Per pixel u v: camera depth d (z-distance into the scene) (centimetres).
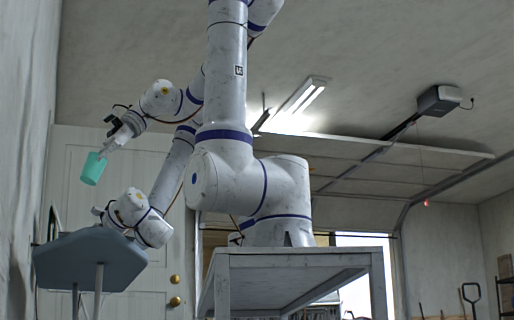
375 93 508.5
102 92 492.2
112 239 151.3
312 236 158.3
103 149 213.1
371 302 138.3
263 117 498.8
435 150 596.0
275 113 543.6
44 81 259.6
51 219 307.3
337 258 138.9
